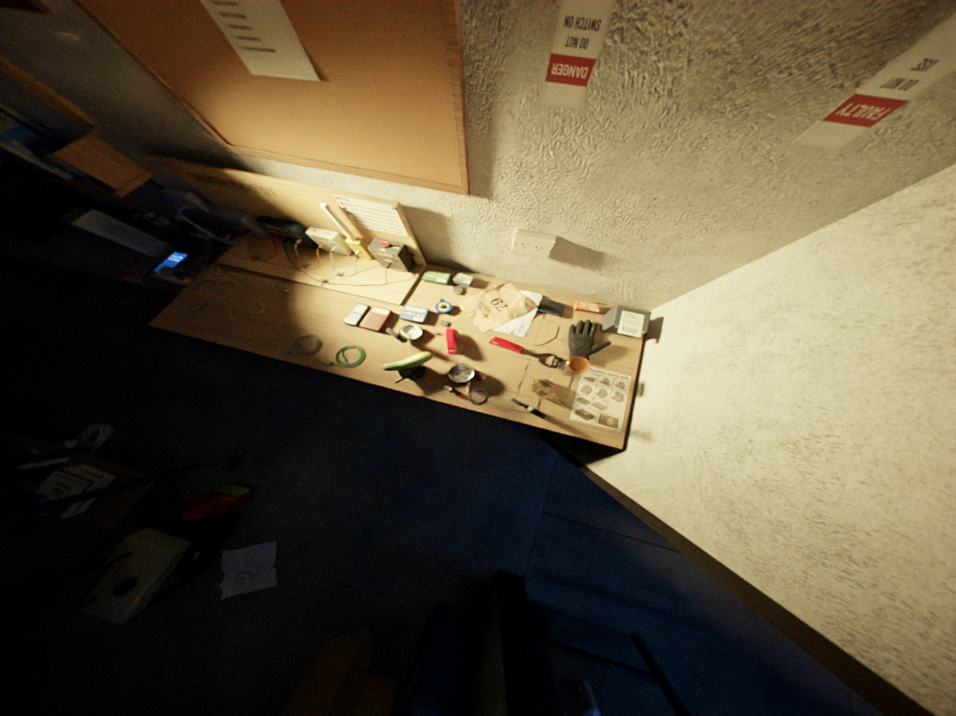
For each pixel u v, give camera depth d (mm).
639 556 1216
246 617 1113
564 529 1255
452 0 258
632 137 348
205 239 1025
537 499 1304
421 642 1050
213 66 389
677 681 1053
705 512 401
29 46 442
